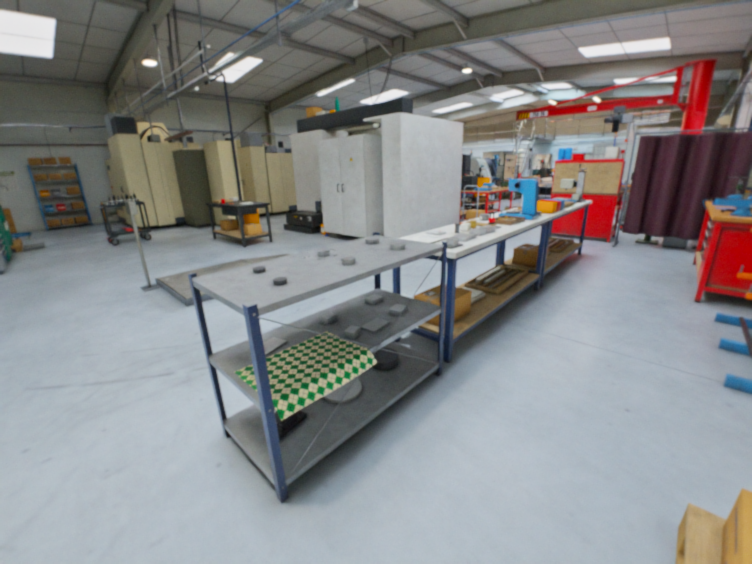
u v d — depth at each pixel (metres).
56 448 1.725
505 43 9.559
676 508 1.319
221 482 1.529
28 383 2.302
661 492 1.392
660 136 5.097
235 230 7.324
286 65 10.688
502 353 2.541
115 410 2.022
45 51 7.856
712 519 1.131
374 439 1.765
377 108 6.190
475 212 7.337
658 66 9.927
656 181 5.276
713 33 7.661
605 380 2.168
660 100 8.071
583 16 6.422
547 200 3.963
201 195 9.062
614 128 8.711
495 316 3.175
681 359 2.356
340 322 1.983
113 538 1.277
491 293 3.209
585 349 2.548
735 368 2.215
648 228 5.491
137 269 5.209
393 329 1.876
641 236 6.448
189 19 7.146
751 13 6.429
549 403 1.981
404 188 5.503
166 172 9.087
